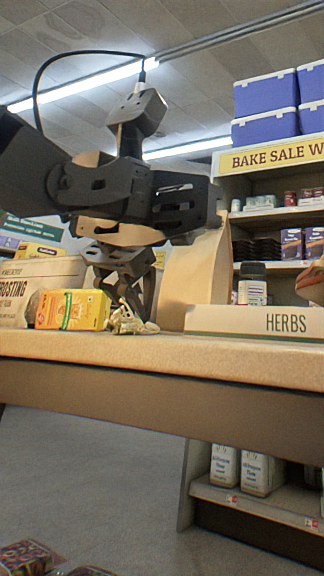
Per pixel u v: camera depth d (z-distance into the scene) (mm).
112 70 5085
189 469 1907
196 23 4306
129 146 345
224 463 1880
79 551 1628
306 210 2383
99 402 470
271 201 2581
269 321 470
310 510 1671
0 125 241
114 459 2651
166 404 430
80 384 495
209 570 1540
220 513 1829
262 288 608
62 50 4844
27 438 3057
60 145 7484
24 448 2828
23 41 4724
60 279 721
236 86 3355
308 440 354
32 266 785
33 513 1920
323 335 436
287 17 3992
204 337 496
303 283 690
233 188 2932
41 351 501
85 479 2317
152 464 2586
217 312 505
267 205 2567
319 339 436
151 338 438
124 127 345
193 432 403
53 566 691
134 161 330
